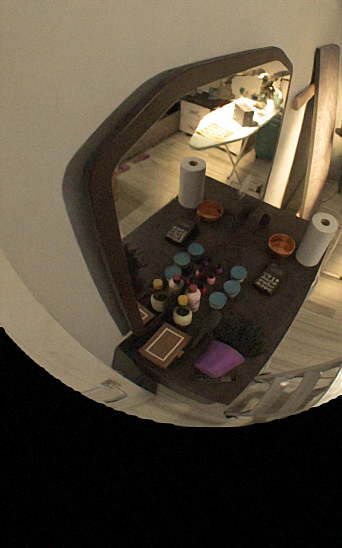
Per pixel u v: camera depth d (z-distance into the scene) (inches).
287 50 44.32
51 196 15.50
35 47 10.96
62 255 17.60
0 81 9.71
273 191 74.48
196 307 36.36
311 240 43.26
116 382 18.41
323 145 78.21
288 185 94.18
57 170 15.43
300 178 117.66
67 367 10.60
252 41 31.96
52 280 16.98
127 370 36.28
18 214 13.19
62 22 11.76
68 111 14.78
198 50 23.70
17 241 13.34
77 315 20.64
